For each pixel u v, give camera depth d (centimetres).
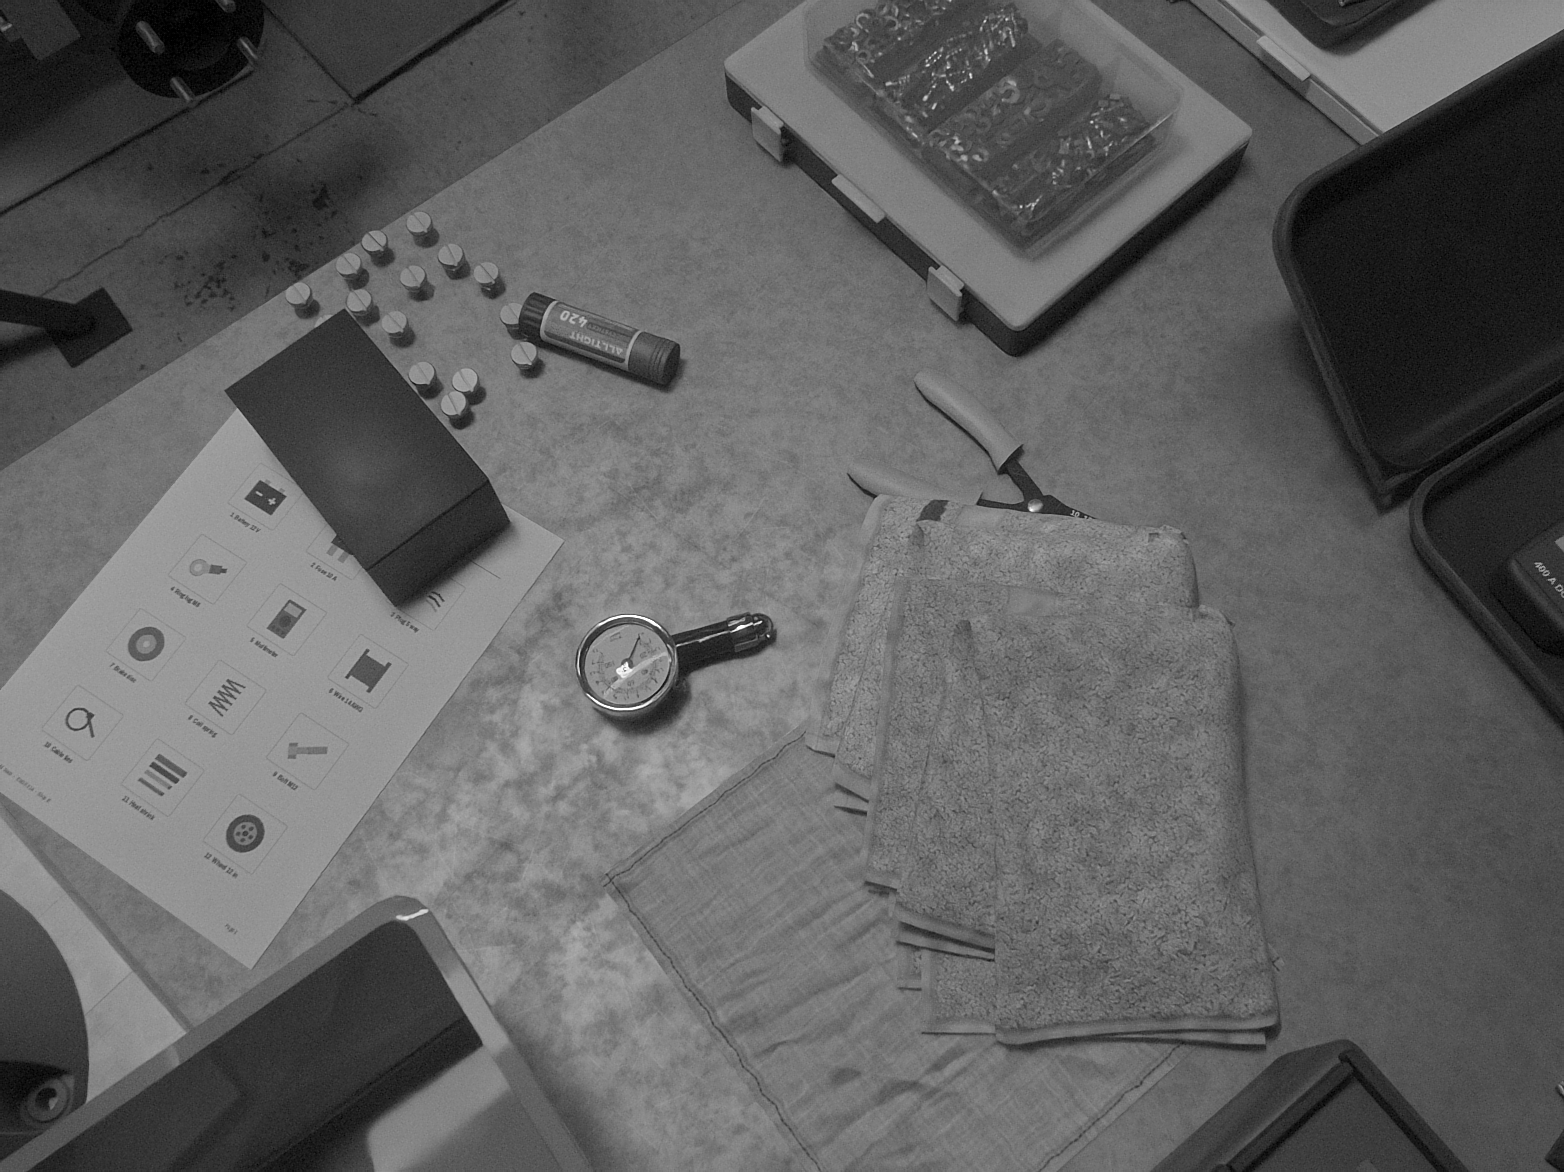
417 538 79.2
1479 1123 71.8
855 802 77.5
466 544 83.3
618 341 86.5
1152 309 88.9
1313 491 84.2
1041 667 73.1
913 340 88.7
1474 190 82.4
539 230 92.5
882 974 75.3
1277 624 81.4
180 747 81.0
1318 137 92.9
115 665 82.9
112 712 81.9
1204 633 74.3
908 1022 74.3
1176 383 87.0
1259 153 92.7
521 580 83.9
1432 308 82.7
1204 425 86.0
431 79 206.5
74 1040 73.1
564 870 77.9
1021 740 72.5
